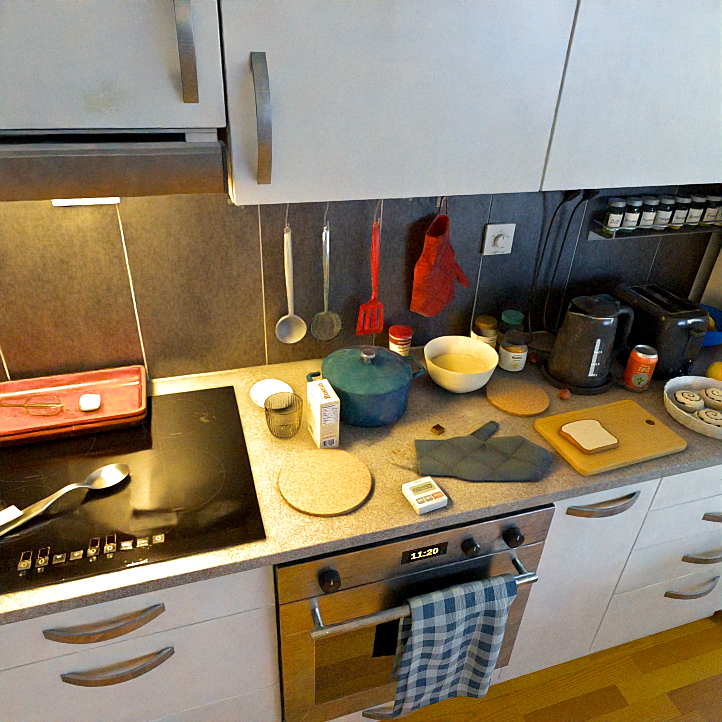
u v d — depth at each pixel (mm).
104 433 1267
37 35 772
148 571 973
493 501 1148
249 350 1501
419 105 975
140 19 798
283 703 1357
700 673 1791
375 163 1004
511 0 934
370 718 1451
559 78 1027
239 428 1303
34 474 1150
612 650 1844
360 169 1001
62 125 834
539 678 1755
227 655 1162
